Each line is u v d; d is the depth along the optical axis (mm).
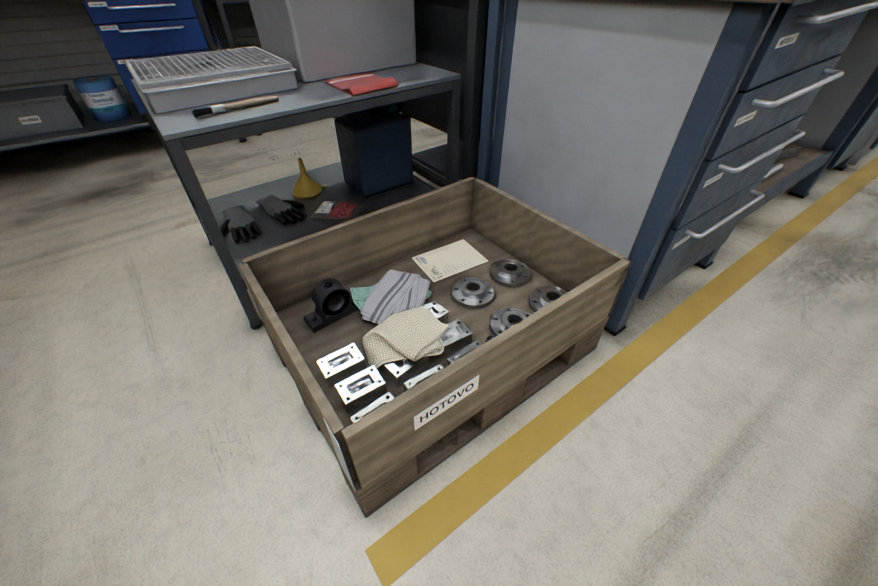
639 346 1174
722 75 740
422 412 719
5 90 2315
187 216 1828
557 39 978
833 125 1652
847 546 784
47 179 2161
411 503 855
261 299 871
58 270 1530
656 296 1339
